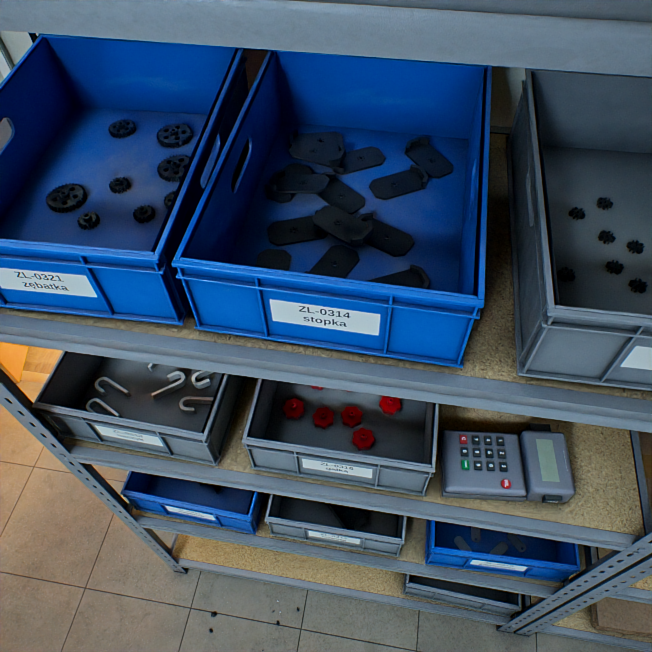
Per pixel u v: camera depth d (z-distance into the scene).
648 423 0.582
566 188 0.742
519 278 0.647
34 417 0.870
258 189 0.754
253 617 1.655
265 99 0.736
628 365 0.548
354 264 0.670
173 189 0.758
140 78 0.818
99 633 1.640
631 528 0.889
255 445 0.876
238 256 0.685
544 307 0.513
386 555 1.253
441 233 0.700
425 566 1.237
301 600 1.678
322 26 0.308
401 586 1.584
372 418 0.995
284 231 0.704
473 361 0.607
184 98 0.835
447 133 0.804
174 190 0.756
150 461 0.969
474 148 0.691
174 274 0.603
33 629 1.649
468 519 0.908
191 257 0.559
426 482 0.867
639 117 0.739
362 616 1.650
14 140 0.742
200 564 1.628
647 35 0.284
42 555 1.769
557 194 0.736
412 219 0.715
